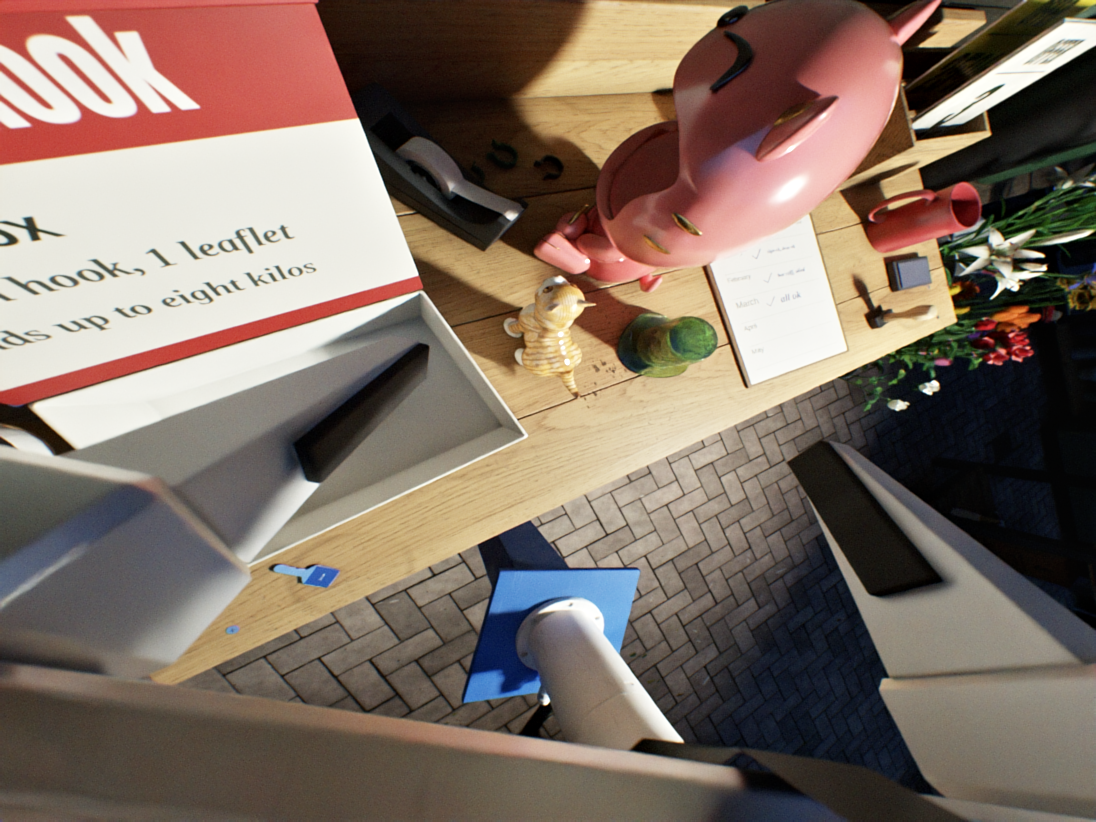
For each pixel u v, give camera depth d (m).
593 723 0.326
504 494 0.377
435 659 1.231
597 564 1.445
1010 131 0.712
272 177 0.146
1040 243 0.629
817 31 0.163
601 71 0.362
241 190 0.145
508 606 0.465
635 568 0.539
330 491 0.318
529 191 0.374
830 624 1.978
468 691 0.451
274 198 0.154
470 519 0.365
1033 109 0.679
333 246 0.190
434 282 0.345
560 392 0.395
